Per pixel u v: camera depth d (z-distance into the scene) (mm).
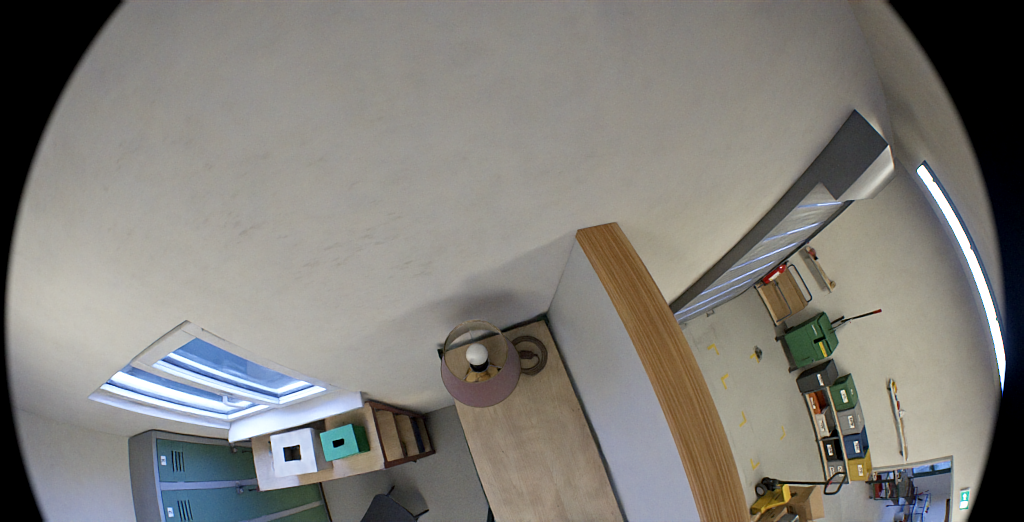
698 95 325
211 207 228
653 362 522
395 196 388
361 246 453
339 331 678
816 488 1508
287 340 606
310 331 618
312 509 1778
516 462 899
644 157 468
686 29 202
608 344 689
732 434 2390
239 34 86
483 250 607
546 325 1102
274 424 1101
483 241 577
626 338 594
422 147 328
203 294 334
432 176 382
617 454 804
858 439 1497
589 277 681
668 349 534
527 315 1073
